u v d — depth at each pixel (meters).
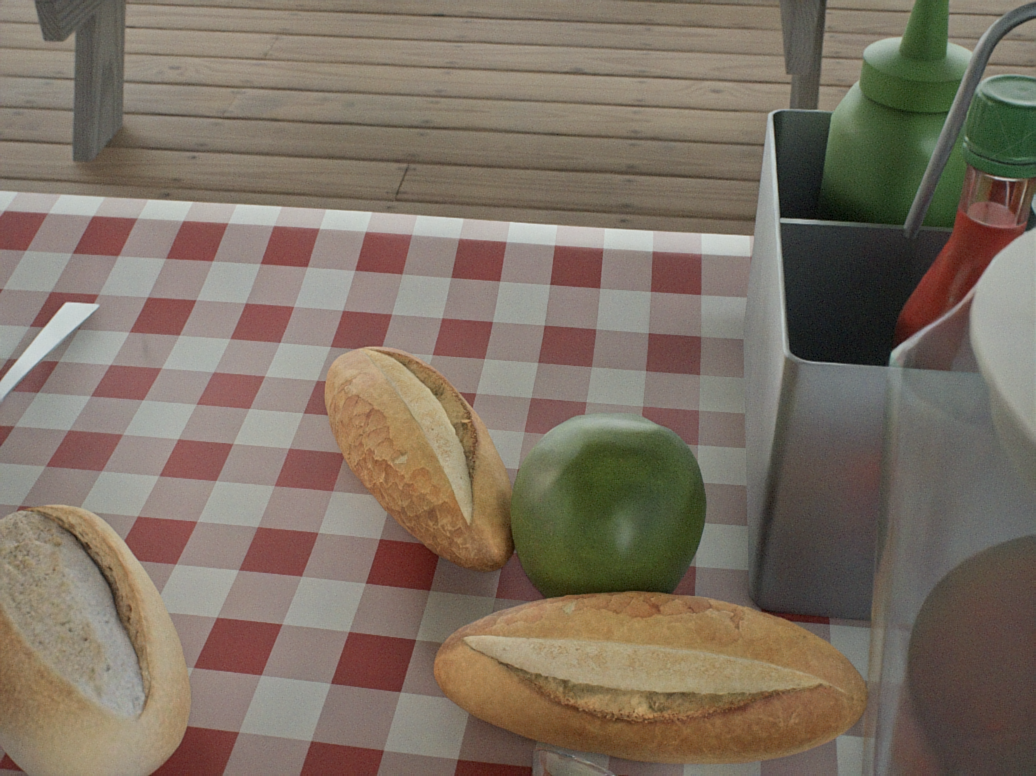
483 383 0.594
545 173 2.361
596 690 0.414
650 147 2.442
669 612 0.417
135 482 0.542
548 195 2.295
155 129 2.518
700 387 0.590
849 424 0.423
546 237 0.673
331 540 0.513
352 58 2.789
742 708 0.401
